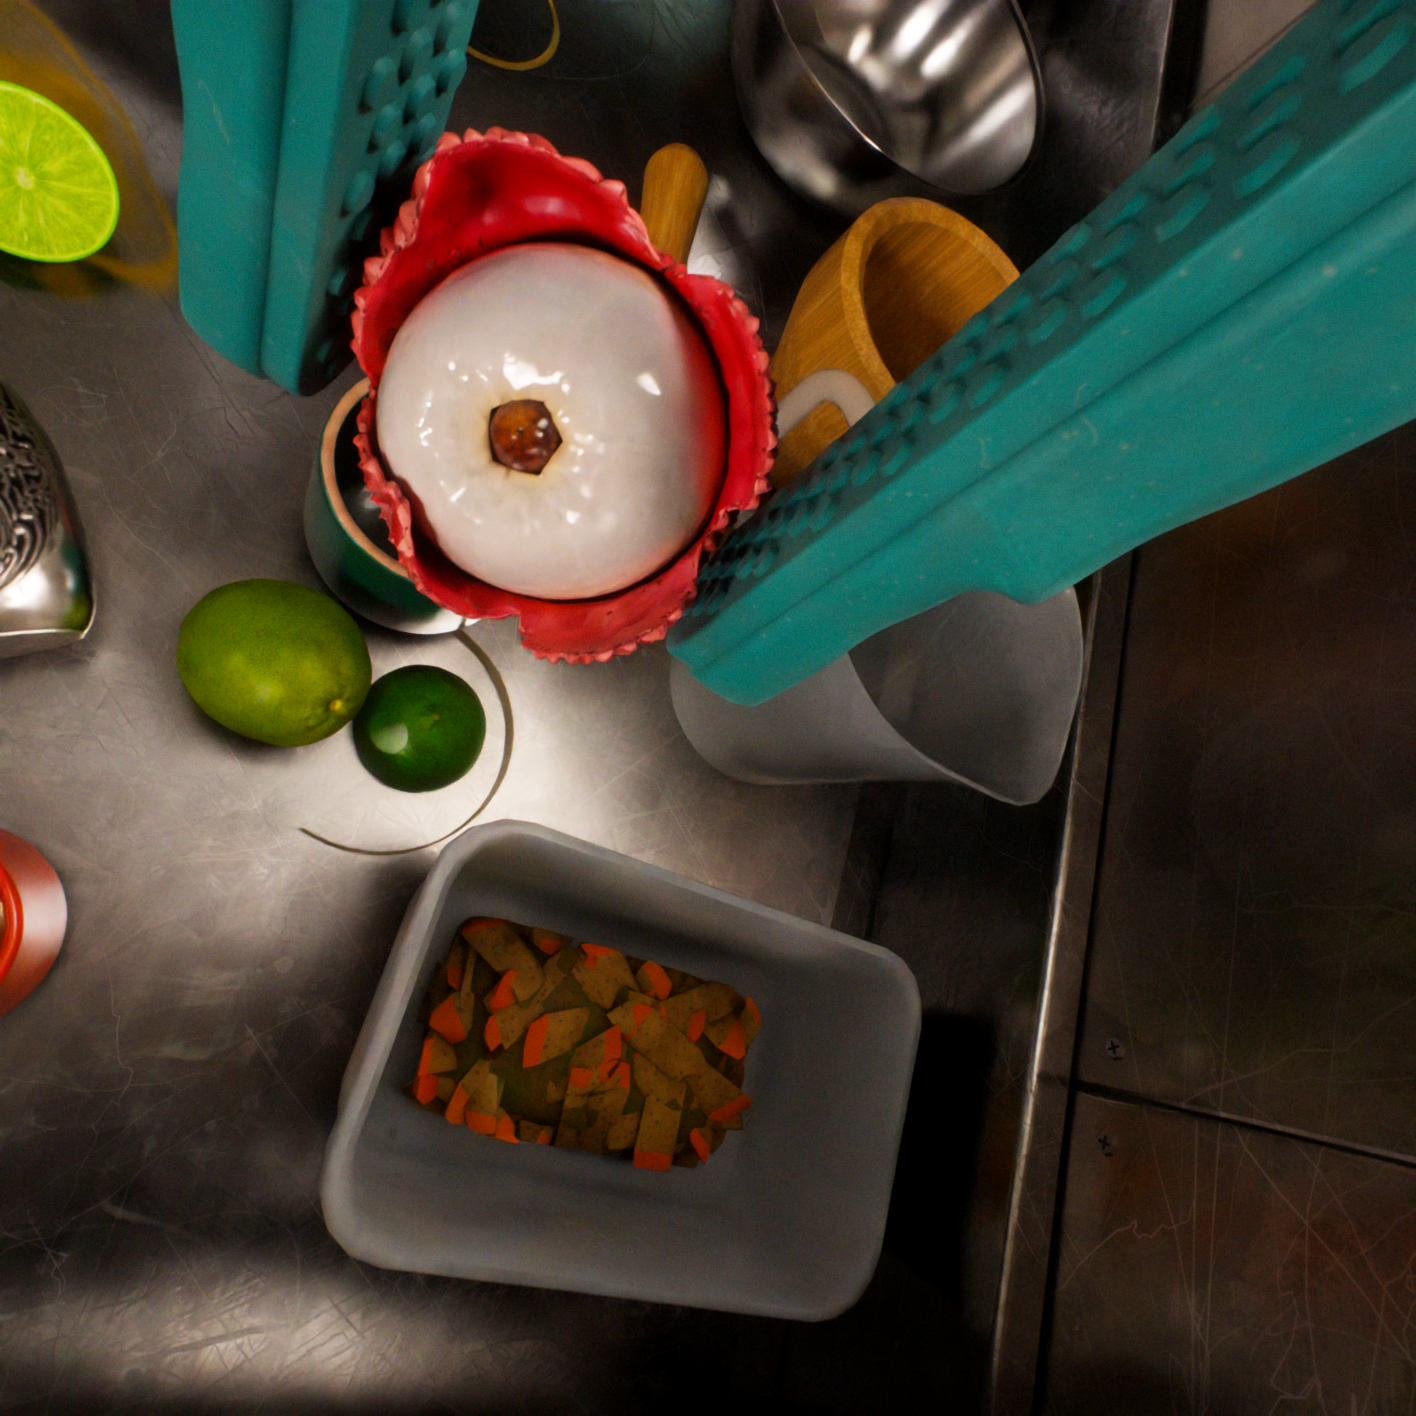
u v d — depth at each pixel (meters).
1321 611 0.321
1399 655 0.292
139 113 0.348
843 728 0.466
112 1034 0.292
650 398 0.066
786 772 0.443
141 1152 0.290
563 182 0.068
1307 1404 0.239
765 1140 0.381
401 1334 0.318
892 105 0.565
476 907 0.355
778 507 0.082
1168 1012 0.311
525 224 0.073
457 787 0.362
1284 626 0.332
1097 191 0.519
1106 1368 0.284
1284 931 0.289
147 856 0.305
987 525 0.057
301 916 0.326
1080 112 0.573
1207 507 0.051
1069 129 0.577
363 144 0.057
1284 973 0.284
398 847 0.347
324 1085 0.319
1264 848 0.305
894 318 0.460
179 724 0.317
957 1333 0.307
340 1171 0.239
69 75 0.338
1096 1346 0.289
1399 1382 0.225
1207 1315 0.265
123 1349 0.280
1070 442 0.051
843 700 0.469
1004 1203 0.311
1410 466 0.315
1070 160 0.560
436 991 0.328
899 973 0.345
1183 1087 0.297
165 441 0.331
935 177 0.556
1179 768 0.346
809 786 0.448
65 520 0.283
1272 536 0.352
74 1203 0.280
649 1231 0.320
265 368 0.073
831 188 0.474
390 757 0.333
